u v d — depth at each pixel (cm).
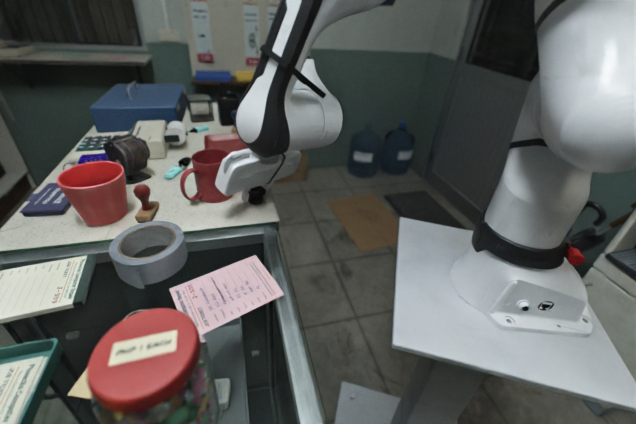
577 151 32.3
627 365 110.1
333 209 232.4
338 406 119.5
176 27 203.6
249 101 43.2
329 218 223.2
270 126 42.3
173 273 51.4
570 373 44.4
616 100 29.1
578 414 123.9
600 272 116.7
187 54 213.3
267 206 69.9
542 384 43.1
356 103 265.0
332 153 285.1
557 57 34.0
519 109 184.2
